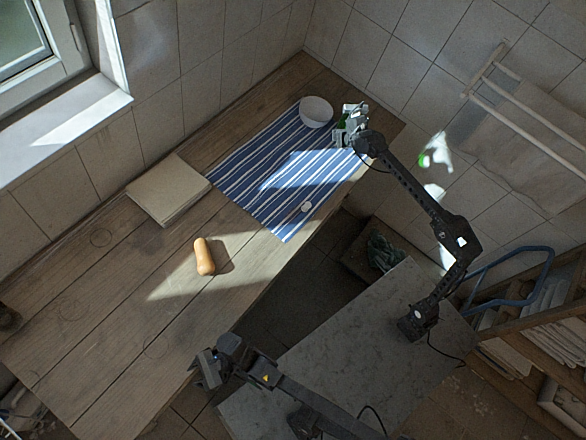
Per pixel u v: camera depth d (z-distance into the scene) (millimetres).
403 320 1482
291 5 1545
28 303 1168
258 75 1715
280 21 1558
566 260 1728
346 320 1501
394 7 1497
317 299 2302
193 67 1287
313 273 2369
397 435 2058
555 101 1251
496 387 2156
